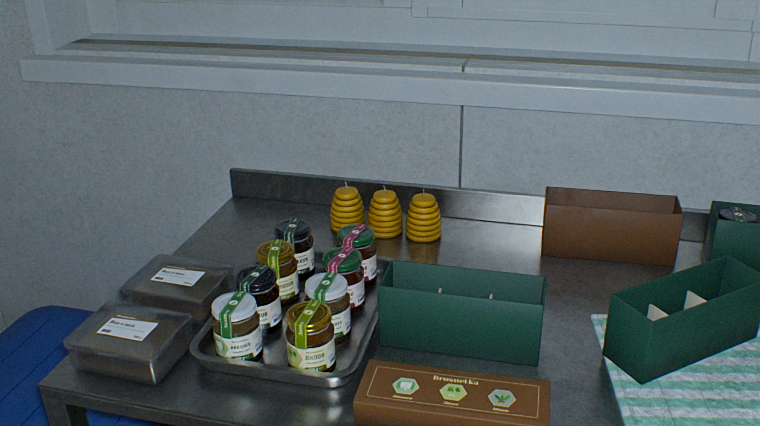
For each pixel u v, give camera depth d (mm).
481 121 1109
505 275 851
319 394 786
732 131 1019
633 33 1108
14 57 1278
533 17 1121
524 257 1047
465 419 708
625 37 1113
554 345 857
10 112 1333
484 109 1100
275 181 1222
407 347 855
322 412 760
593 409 755
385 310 840
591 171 1098
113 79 1209
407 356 844
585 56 1121
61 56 1242
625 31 1109
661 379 789
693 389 772
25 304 1541
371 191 1184
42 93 1296
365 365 830
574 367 819
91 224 1396
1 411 1149
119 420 1130
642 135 1055
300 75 1120
